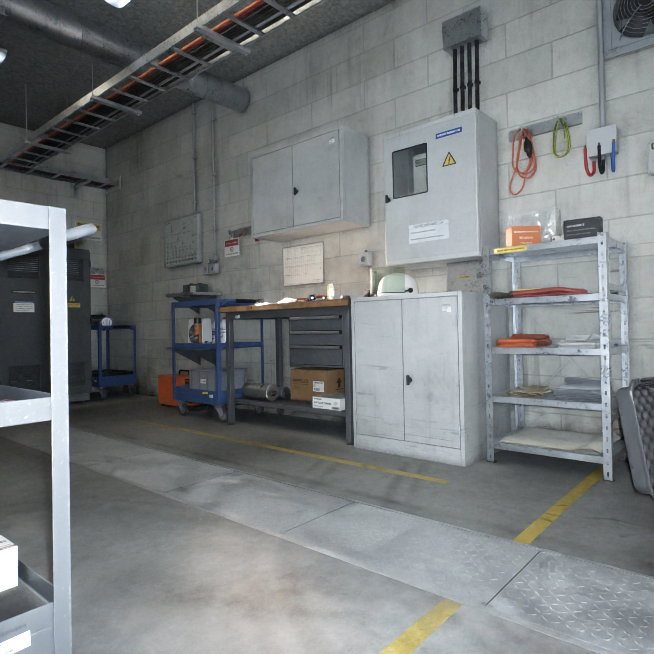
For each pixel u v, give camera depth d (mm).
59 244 873
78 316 4963
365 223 3506
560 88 2736
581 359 2672
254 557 1538
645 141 2482
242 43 3051
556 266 2752
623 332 2537
